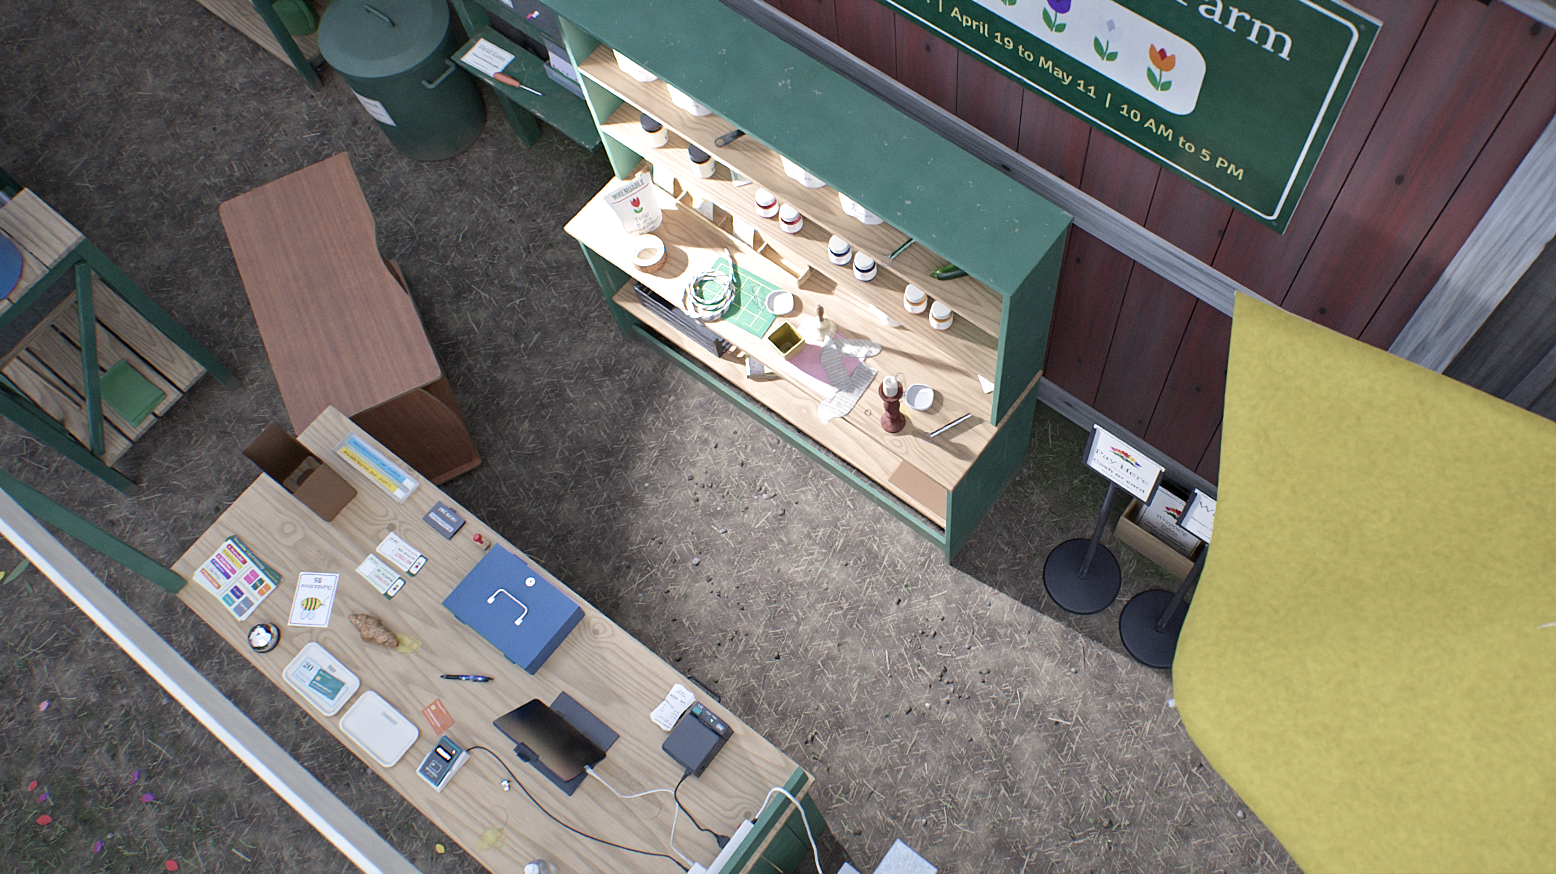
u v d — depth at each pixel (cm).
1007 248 316.7
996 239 317.7
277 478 372.2
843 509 465.7
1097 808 423.0
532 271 506.8
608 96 394.7
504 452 475.2
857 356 399.5
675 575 455.7
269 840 418.7
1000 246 316.9
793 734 432.9
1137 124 314.3
